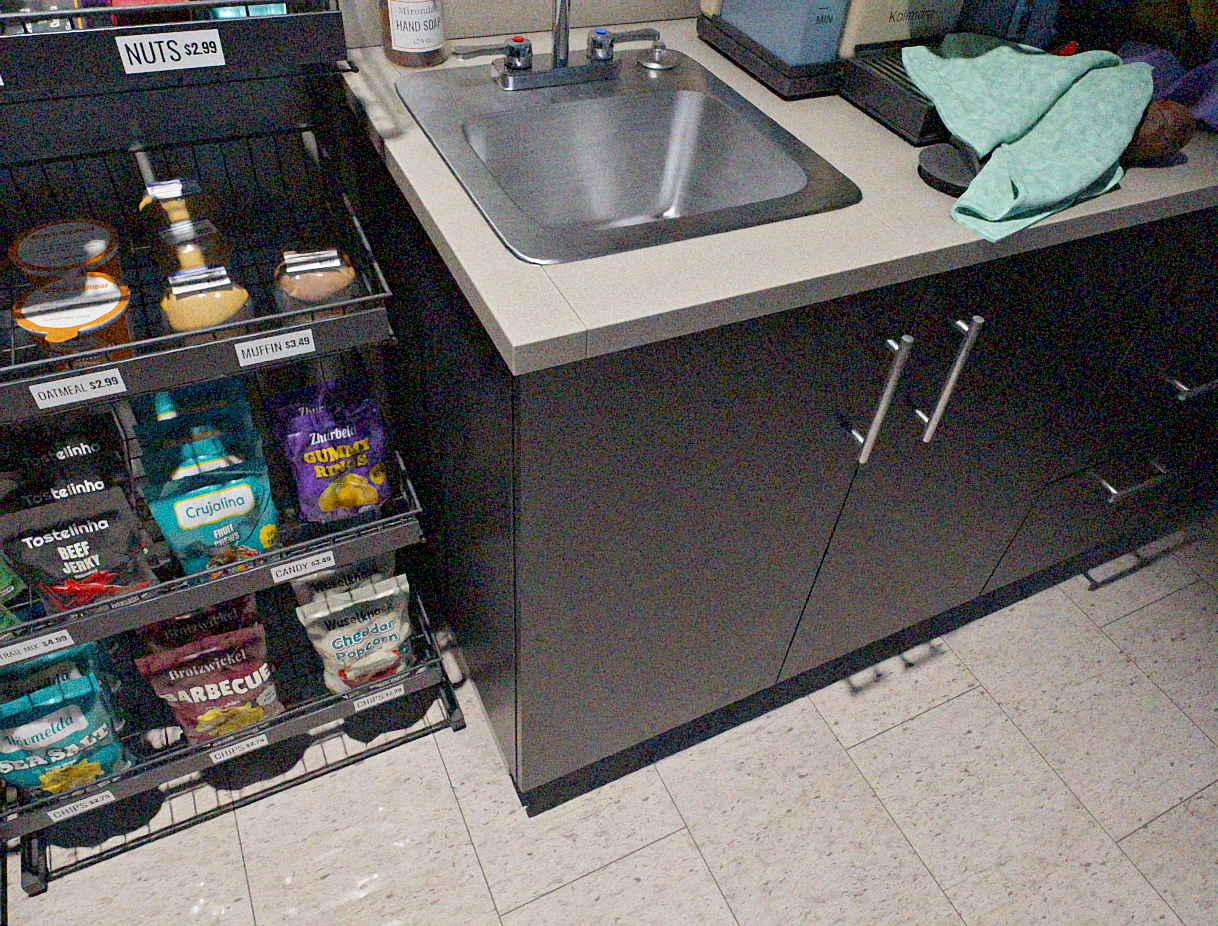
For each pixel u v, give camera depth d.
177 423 1.000
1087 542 1.640
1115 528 1.660
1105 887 1.323
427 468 1.238
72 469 0.934
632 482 0.874
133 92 0.675
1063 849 1.360
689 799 1.369
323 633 1.161
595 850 1.303
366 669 1.235
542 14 1.110
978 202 0.848
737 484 0.964
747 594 1.151
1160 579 1.772
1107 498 1.429
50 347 0.784
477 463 0.935
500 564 0.963
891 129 0.996
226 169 1.022
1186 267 1.098
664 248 0.775
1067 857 1.351
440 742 1.403
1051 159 0.896
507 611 0.996
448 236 0.761
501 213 0.788
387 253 1.085
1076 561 1.788
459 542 1.161
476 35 1.091
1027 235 0.863
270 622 1.536
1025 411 1.162
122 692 1.421
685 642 1.163
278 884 1.235
